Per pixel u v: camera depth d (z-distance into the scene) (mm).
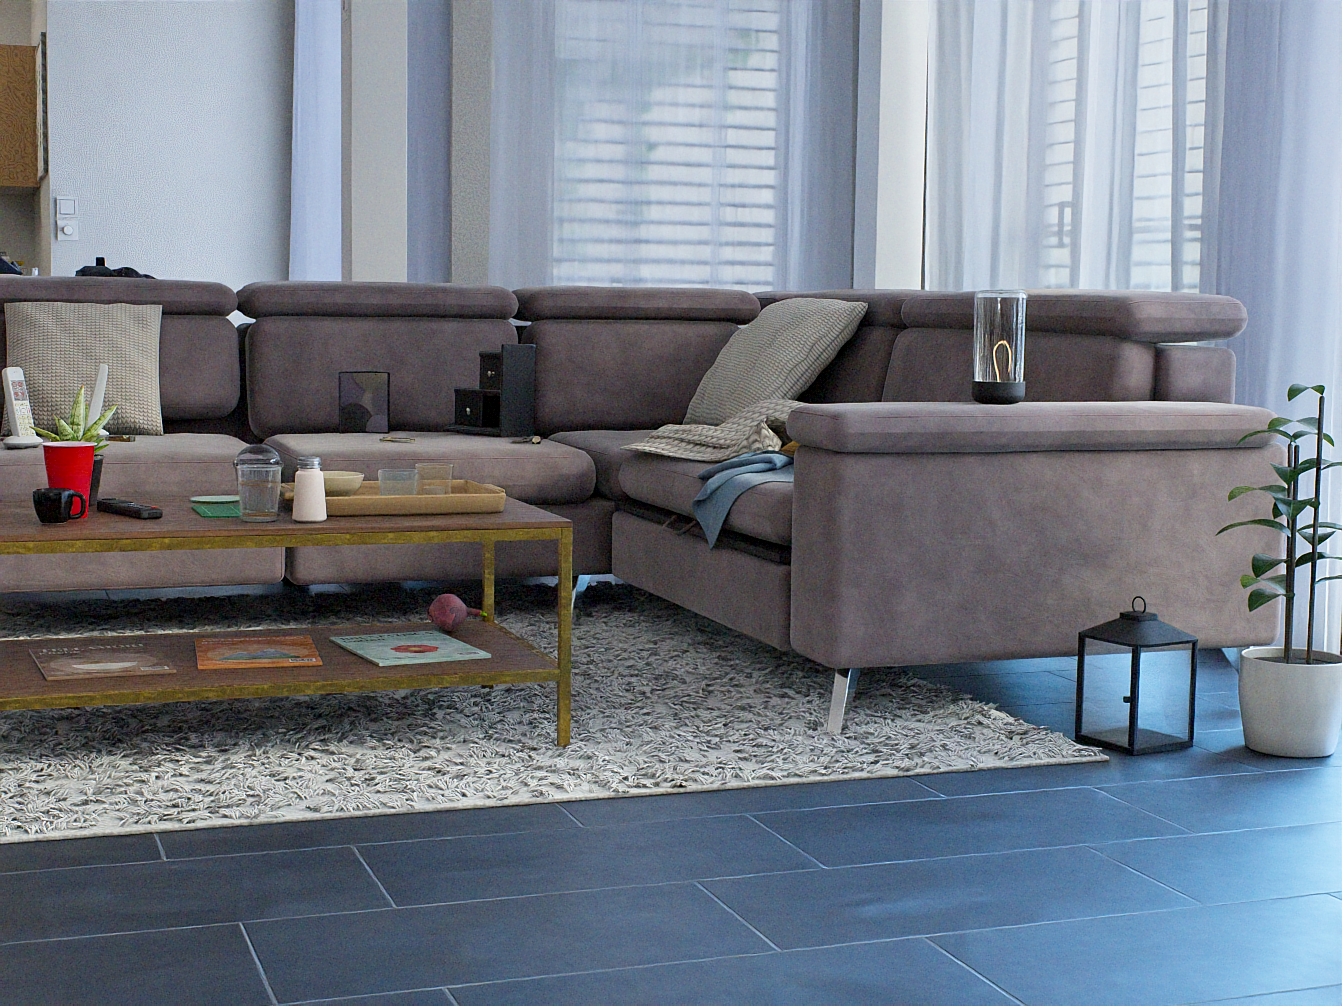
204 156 8615
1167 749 3523
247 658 3437
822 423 3515
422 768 3259
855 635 3551
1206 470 3769
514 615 4808
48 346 4736
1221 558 3800
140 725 3525
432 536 3307
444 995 2235
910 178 6092
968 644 3631
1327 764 3437
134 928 2453
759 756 3385
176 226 8605
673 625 4716
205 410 5052
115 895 2586
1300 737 3466
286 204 8756
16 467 4253
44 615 4730
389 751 3363
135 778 3177
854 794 3177
